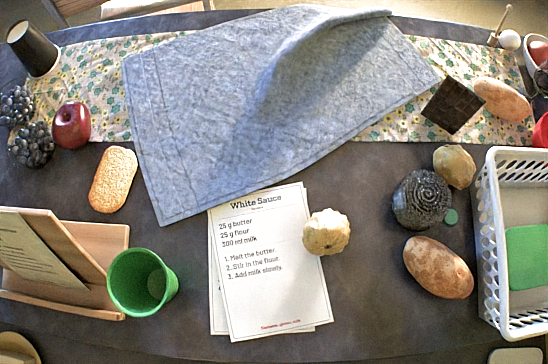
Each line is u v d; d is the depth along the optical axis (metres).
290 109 0.574
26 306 0.469
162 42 0.625
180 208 0.524
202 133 0.561
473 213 0.520
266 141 0.557
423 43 0.628
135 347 0.459
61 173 0.544
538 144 0.511
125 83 0.593
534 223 0.514
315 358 0.459
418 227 0.496
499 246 0.397
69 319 0.467
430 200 0.462
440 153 0.504
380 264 0.502
